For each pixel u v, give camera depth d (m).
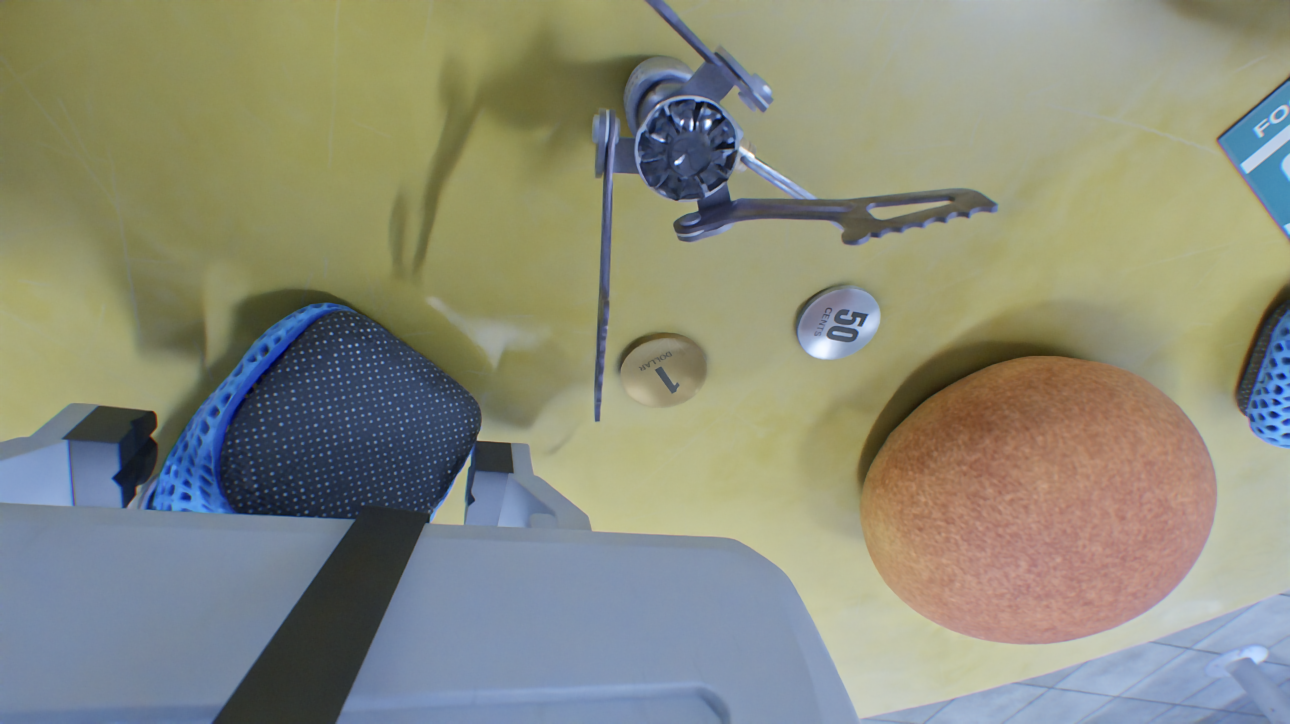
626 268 0.156
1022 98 0.141
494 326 0.162
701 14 0.125
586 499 0.203
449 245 0.148
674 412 0.185
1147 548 0.155
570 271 0.155
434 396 0.153
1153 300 0.178
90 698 0.073
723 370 0.178
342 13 0.119
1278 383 0.182
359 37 0.122
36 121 0.124
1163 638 1.886
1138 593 0.163
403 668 0.088
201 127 0.128
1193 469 0.157
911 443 0.177
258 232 0.142
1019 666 0.299
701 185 0.101
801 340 0.172
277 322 0.141
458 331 0.162
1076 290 0.173
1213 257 0.172
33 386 0.159
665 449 0.194
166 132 0.128
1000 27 0.132
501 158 0.137
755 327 0.170
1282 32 0.138
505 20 0.122
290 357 0.133
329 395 0.137
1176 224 0.164
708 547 0.131
